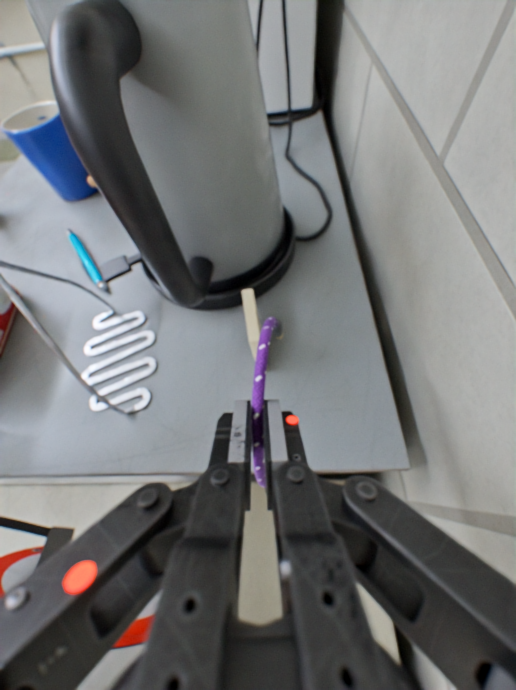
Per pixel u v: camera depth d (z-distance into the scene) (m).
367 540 0.069
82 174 0.381
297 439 0.098
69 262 0.341
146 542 0.064
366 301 0.269
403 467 0.197
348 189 0.401
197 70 0.143
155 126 0.156
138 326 0.282
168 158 0.170
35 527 0.189
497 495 0.141
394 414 0.215
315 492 0.072
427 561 0.056
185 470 0.210
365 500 0.069
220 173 0.185
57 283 0.324
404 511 0.067
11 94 1.937
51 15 0.127
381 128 0.265
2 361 0.277
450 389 0.177
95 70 0.097
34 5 0.128
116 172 0.114
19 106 1.999
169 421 0.230
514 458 0.129
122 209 0.127
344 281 0.284
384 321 0.288
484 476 0.150
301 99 0.437
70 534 0.191
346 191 0.413
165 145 0.164
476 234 0.145
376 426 0.212
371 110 0.288
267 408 0.109
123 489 0.335
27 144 0.332
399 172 0.232
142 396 0.243
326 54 0.496
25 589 0.052
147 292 0.303
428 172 0.188
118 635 0.062
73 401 0.248
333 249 0.307
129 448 0.222
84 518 0.324
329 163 0.389
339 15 0.391
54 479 1.070
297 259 0.305
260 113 0.188
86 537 0.061
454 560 0.056
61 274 0.331
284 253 0.284
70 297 0.311
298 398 0.229
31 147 0.335
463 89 0.148
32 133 0.324
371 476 0.370
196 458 0.214
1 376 0.268
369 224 0.317
